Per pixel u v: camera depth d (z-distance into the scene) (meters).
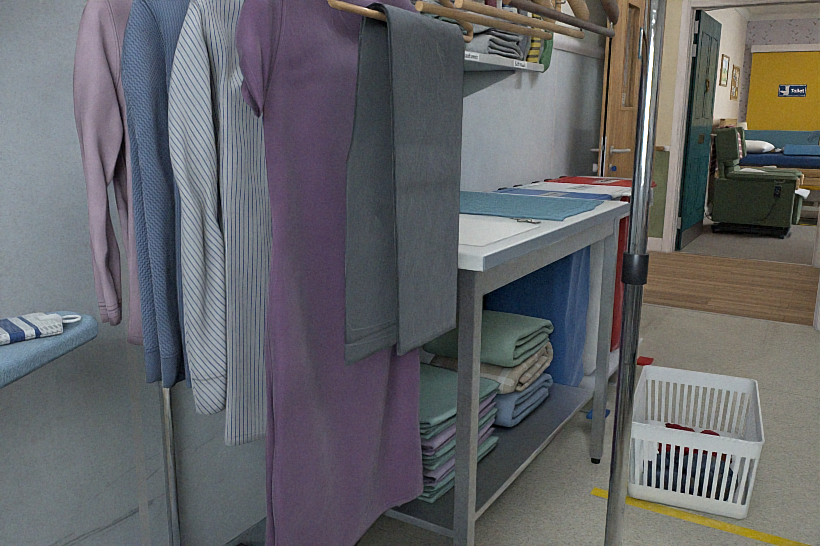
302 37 1.005
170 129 1.008
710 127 7.077
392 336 1.151
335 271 1.144
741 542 2.032
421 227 1.111
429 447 1.706
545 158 3.411
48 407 1.351
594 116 3.977
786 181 6.998
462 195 2.403
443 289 1.203
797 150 8.232
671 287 5.074
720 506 2.158
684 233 6.537
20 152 1.248
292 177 1.038
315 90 1.038
